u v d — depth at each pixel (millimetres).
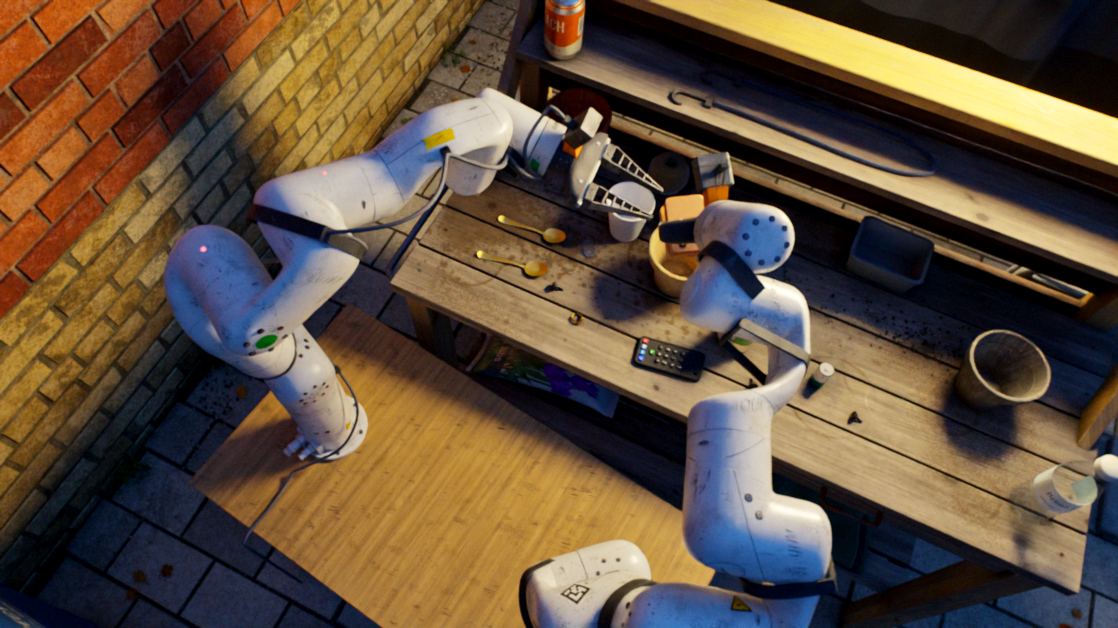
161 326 2067
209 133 1940
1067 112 1182
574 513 1371
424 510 1366
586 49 1381
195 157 1921
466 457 1414
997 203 1245
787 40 1237
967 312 1436
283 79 2127
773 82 1357
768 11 1268
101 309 1836
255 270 904
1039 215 1236
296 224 853
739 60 1369
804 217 1528
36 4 1381
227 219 2142
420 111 2819
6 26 1347
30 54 1410
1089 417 1314
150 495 2127
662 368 1354
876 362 1381
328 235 847
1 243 1514
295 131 2279
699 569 1332
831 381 1362
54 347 1749
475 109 971
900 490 1272
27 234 1560
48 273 1653
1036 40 1943
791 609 745
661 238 1006
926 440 1315
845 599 2060
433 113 953
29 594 2004
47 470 1894
